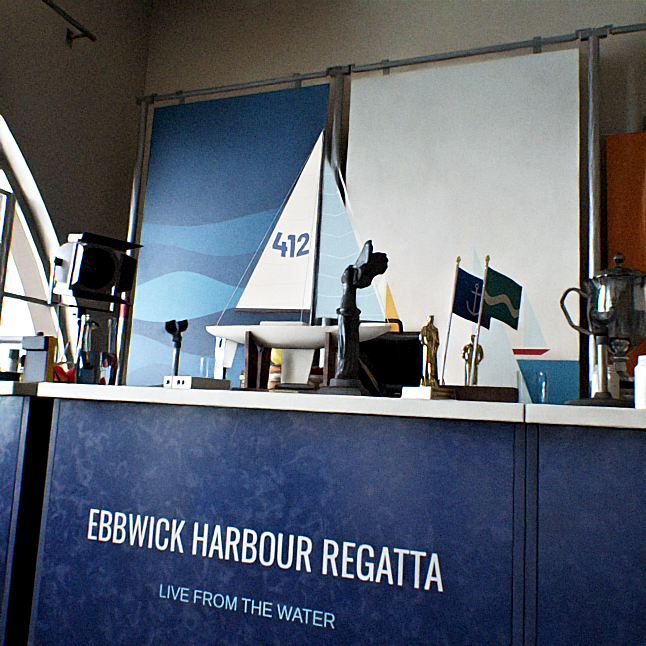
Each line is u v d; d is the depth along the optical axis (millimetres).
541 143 2406
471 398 1240
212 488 1253
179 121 3027
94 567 1322
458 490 1088
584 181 2588
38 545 1380
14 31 2660
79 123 3011
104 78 3172
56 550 1362
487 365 2347
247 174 2846
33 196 2803
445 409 1066
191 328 2822
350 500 1152
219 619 1208
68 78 2945
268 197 2789
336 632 1126
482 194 2455
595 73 2352
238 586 1204
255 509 1214
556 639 1003
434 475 1106
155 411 1325
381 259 1352
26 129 2719
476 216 2450
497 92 2498
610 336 1276
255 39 3261
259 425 1237
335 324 2879
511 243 2386
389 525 1121
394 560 1109
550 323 2292
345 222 1480
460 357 2386
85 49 3048
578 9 2699
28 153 2729
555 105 2410
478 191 2462
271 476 1213
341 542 1147
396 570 1105
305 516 1177
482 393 1234
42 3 2800
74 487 1369
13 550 1402
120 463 1337
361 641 1109
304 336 1418
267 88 3192
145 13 3477
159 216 2980
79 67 3011
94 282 2412
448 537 1083
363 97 2702
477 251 2427
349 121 2708
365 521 1137
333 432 1182
